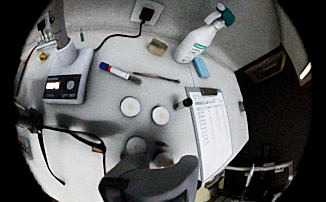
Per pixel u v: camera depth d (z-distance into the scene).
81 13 0.113
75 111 0.133
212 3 0.155
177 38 0.322
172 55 0.292
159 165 0.149
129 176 0.059
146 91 0.220
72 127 0.121
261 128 0.898
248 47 0.323
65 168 0.078
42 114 0.078
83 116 0.140
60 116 0.110
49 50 0.097
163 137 0.205
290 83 0.398
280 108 0.604
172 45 0.321
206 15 0.208
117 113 0.176
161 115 0.204
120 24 0.220
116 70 0.185
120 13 0.179
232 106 0.413
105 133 0.153
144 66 0.237
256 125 0.994
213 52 0.406
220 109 0.337
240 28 0.225
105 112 0.165
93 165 0.119
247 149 1.057
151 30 0.273
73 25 0.134
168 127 0.218
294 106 0.331
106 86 0.179
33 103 0.058
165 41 0.311
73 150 0.107
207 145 0.254
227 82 0.461
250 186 0.668
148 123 0.200
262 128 0.881
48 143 0.072
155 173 0.068
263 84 0.896
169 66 0.277
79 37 0.162
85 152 0.120
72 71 0.119
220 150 0.278
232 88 0.479
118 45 0.218
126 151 0.161
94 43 0.185
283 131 0.489
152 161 0.177
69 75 0.114
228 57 0.437
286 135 0.411
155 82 0.238
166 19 0.233
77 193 0.063
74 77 0.119
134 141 0.163
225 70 0.506
